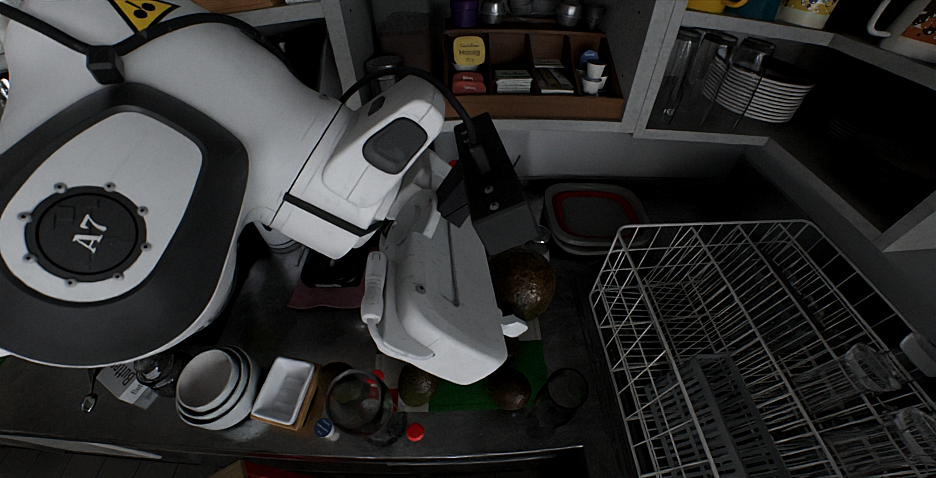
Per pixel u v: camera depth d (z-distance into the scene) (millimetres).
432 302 170
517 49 535
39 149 74
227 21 128
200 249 108
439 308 171
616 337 594
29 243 73
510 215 158
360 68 441
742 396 424
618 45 476
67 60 91
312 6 347
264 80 137
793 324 474
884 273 524
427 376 513
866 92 528
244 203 130
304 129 148
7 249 69
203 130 111
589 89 486
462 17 494
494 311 210
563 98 475
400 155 159
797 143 509
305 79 680
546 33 512
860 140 403
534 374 593
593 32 515
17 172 70
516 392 501
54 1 87
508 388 505
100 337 86
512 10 500
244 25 137
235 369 503
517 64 556
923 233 323
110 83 93
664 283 721
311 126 150
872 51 338
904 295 490
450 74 564
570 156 893
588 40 525
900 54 322
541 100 477
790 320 479
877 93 509
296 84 156
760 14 382
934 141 430
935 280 443
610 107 487
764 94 532
